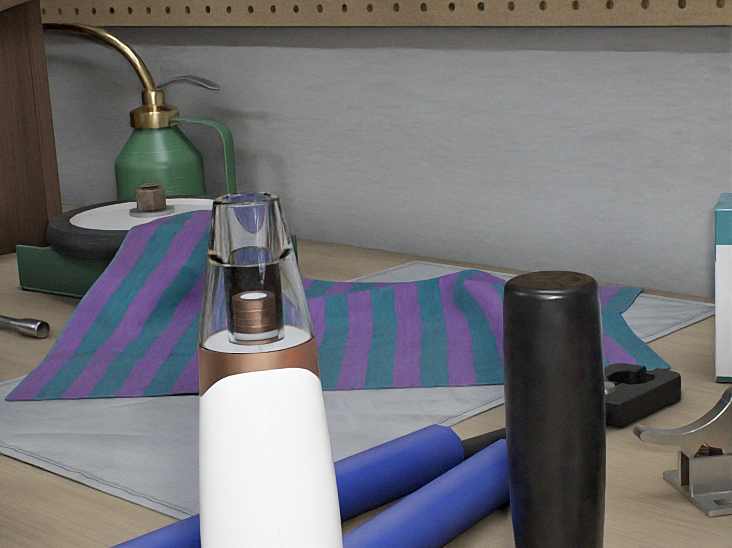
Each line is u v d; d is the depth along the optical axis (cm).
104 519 60.9
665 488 60.7
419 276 100.4
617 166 94.0
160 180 114.6
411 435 61.9
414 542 53.1
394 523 53.0
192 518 54.4
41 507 62.7
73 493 64.1
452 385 75.5
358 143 110.0
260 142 117.7
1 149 115.0
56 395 77.5
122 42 116.4
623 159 93.6
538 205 99.1
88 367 82.2
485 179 102.0
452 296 87.4
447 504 55.3
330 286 98.4
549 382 44.2
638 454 64.7
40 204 117.7
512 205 100.7
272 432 32.6
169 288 91.8
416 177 106.5
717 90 87.8
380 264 105.1
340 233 113.4
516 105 98.7
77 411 75.0
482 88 100.5
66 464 67.3
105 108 131.5
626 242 94.7
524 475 45.4
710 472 58.9
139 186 114.9
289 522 33.0
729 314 72.8
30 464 68.0
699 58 88.2
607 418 68.0
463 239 104.5
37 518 61.5
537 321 43.9
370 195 110.2
